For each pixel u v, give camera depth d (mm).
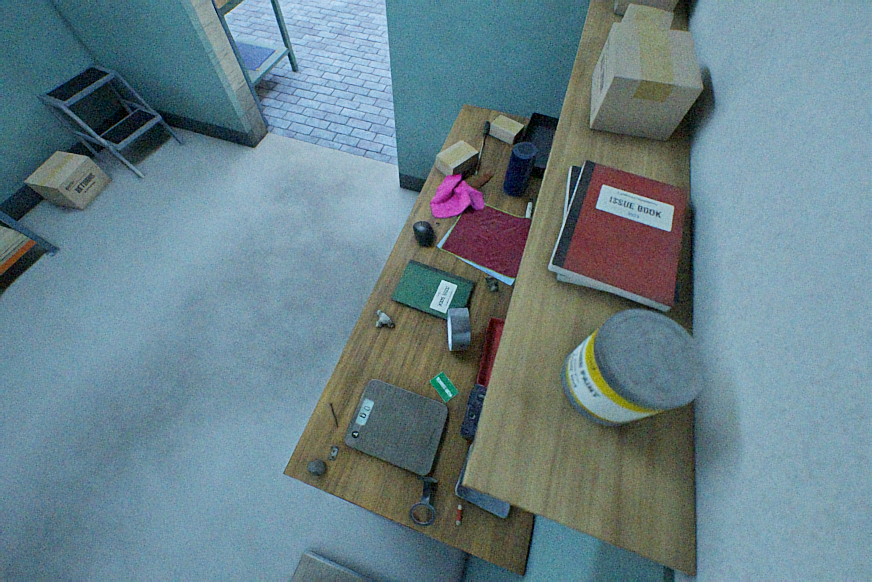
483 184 1260
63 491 1573
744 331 348
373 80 3111
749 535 278
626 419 341
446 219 1183
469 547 748
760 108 434
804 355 279
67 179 2235
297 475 811
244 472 1615
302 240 2255
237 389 1797
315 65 3217
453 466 823
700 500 337
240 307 2021
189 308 2016
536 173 1262
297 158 2621
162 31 2062
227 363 1862
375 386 893
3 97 2087
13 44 2062
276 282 2104
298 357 1881
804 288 298
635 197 494
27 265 2147
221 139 2715
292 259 2184
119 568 1443
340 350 1902
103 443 1669
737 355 348
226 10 2344
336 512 1543
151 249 2212
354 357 948
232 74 2293
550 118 1378
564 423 375
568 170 559
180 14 1928
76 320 1974
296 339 1930
